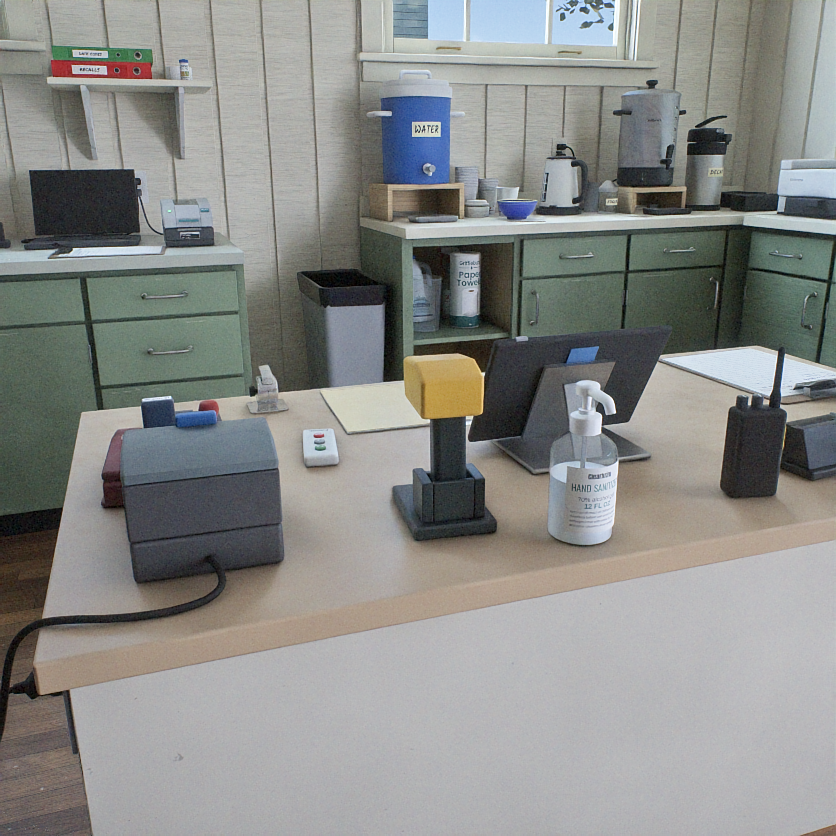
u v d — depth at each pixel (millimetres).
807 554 902
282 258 3174
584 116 3410
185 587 741
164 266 2340
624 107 3171
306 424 1190
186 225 2536
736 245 3137
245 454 746
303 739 756
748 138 3697
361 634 743
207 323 2450
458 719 809
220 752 731
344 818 799
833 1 3197
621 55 3429
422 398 794
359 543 822
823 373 1416
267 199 3105
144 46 2813
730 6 3480
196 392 2500
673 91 3099
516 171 3383
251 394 1252
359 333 2844
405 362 854
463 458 829
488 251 3100
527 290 2904
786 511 886
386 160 2972
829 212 2806
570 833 908
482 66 3195
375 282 2953
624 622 843
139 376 2431
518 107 3306
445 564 778
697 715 920
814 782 1024
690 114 3567
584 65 3300
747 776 979
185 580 754
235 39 2898
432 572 763
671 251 3011
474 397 804
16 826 1430
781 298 2936
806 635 940
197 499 734
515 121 3319
